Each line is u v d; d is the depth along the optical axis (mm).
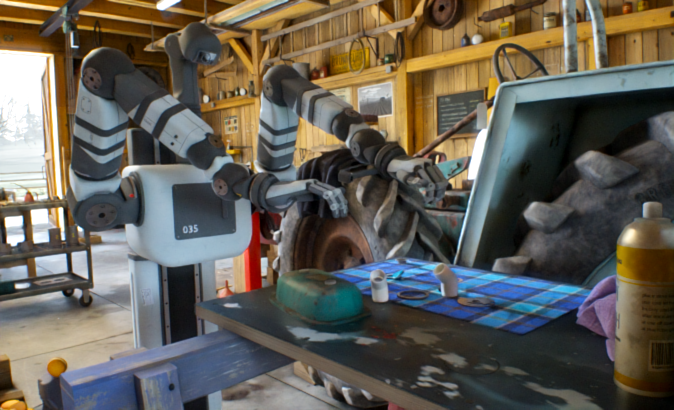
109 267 5540
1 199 4767
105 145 955
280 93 1120
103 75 873
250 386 2438
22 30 8270
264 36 7784
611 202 987
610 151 1115
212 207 1165
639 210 958
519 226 1197
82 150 968
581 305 729
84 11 7603
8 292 3617
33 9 7839
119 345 3066
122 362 690
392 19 6149
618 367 515
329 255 2372
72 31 7181
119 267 5521
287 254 2494
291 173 1277
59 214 9003
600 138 1398
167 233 1108
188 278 1329
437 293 892
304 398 2294
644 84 918
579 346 630
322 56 7158
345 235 2216
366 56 6554
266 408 2213
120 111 953
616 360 520
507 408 482
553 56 4852
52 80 8756
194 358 723
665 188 919
